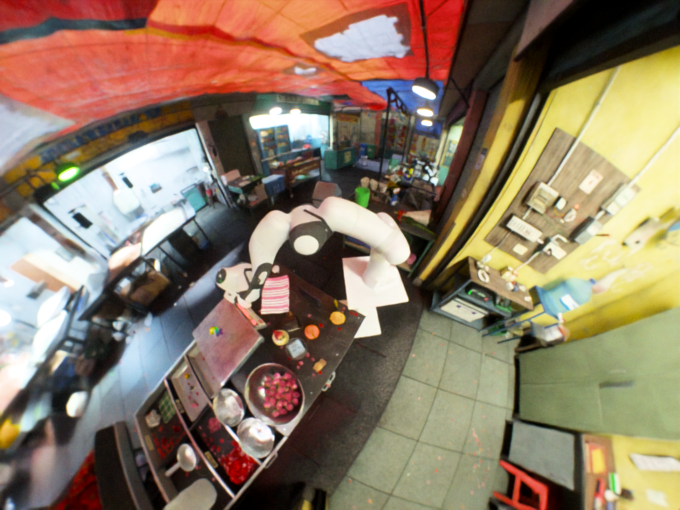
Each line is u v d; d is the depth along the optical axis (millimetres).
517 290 721
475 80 601
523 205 503
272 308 679
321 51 659
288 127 4345
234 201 2975
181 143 2215
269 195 2993
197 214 3301
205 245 2058
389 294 723
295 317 601
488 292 882
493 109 552
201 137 1745
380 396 888
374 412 786
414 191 1589
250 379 387
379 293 730
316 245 380
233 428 266
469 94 778
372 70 1138
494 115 393
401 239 459
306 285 802
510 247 710
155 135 939
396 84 1460
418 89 730
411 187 1525
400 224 1376
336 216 392
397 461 434
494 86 453
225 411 312
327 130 5272
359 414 781
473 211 799
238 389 386
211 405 300
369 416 763
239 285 483
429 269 1425
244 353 424
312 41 508
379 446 555
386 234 451
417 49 551
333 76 1401
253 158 3136
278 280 801
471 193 735
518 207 536
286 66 931
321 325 642
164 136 1136
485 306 910
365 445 572
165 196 2475
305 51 651
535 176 362
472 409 609
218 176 2531
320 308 708
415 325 1356
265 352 531
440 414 669
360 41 510
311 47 584
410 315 1444
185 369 400
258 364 486
